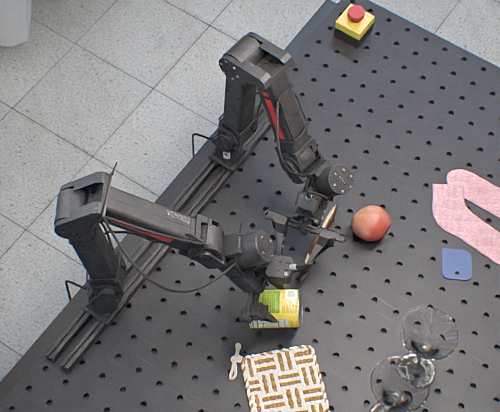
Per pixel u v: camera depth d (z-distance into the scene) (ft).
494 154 8.582
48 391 7.565
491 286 8.020
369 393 7.599
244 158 8.430
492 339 7.816
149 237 6.841
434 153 8.577
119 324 7.816
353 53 9.043
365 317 7.878
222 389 7.592
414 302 7.944
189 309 7.883
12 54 11.929
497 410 7.560
